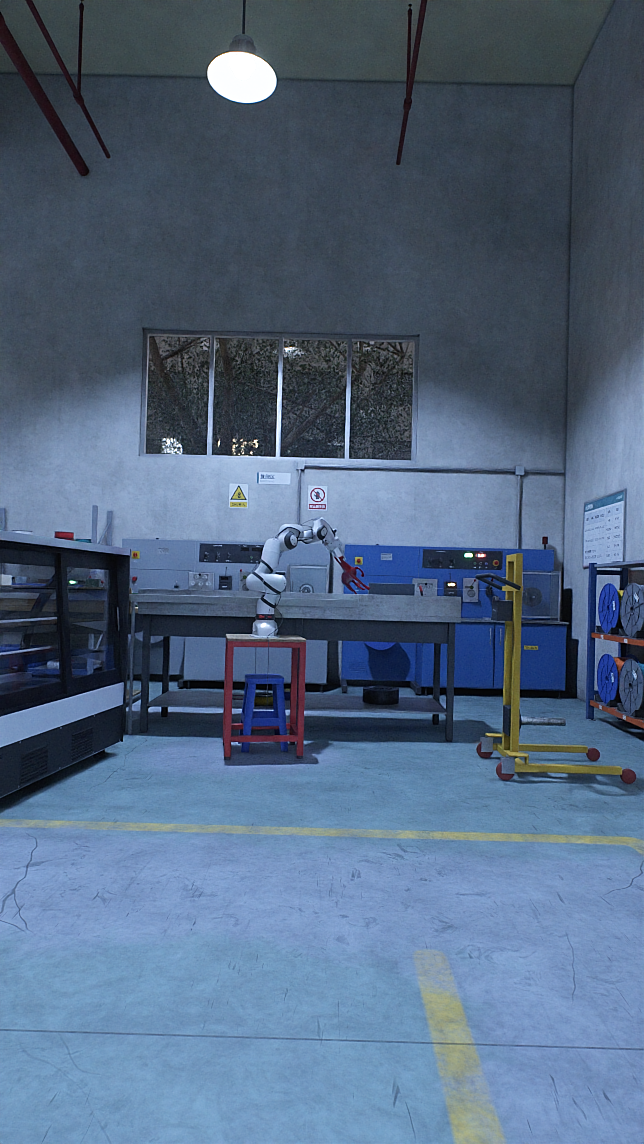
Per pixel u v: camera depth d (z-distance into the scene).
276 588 4.217
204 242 7.449
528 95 7.457
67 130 7.477
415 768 3.954
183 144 7.468
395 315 7.425
